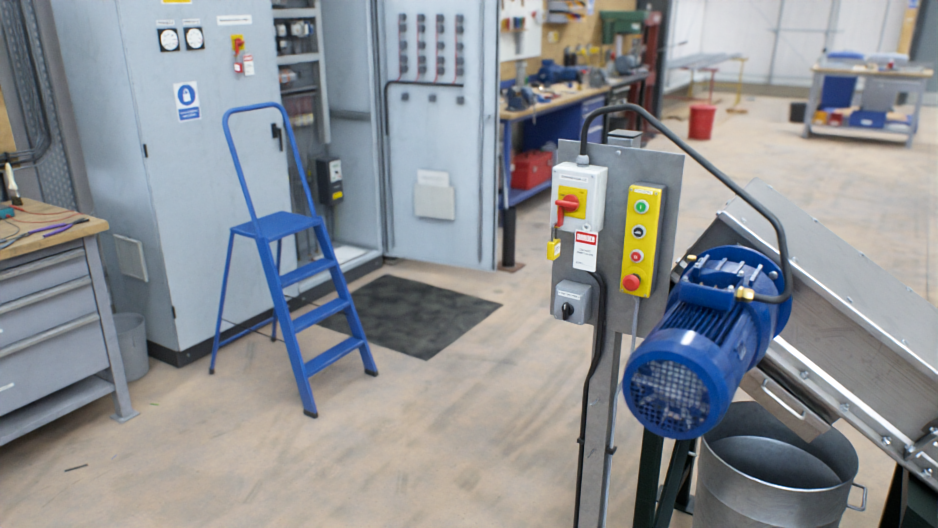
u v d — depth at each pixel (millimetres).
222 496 2549
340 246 4691
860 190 6546
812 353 1712
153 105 2973
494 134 4022
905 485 1673
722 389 1208
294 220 3109
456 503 2521
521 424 2983
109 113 3030
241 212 3501
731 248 1613
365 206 4561
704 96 12384
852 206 6054
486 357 3526
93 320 2759
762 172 7180
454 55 3946
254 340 3684
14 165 2967
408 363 3466
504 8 5958
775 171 7223
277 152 3626
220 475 2660
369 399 3159
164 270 3198
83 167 3481
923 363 1542
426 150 4223
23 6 2893
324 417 3024
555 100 5765
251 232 2951
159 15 2915
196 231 3291
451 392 3218
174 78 3033
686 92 12009
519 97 5196
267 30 3412
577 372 3392
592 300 1708
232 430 2931
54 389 2705
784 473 2228
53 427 2945
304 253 4563
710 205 6060
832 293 1598
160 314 3335
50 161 3144
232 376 3340
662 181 1518
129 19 2808
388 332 3769
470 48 3897
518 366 3444
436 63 3968
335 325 3845
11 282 2489
